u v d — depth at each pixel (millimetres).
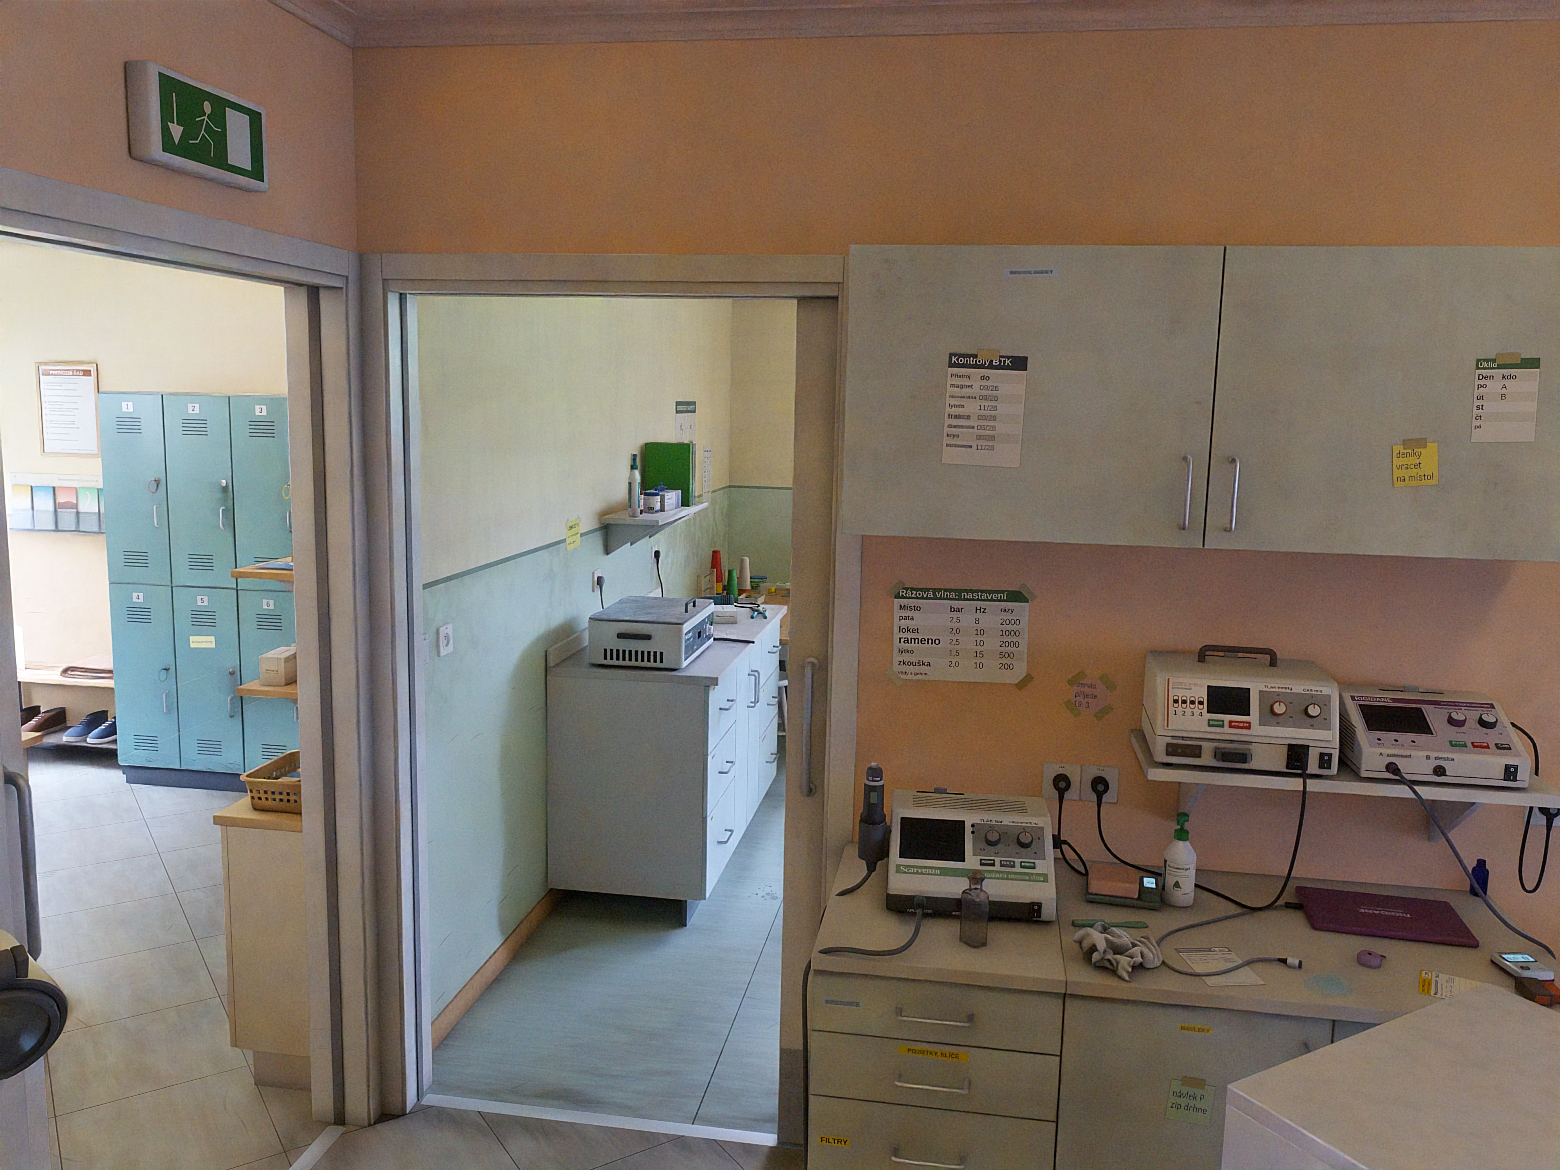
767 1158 2965
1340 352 2214
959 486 2357
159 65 2054
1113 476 2308
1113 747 2698
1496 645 2542
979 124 2563
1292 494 2261
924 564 2710
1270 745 2349
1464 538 2224
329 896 2975
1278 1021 2139
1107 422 2296
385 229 2802
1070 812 2734
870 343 2346
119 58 2029
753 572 7190
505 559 3791
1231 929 2393
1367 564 2560
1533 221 2422
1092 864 2585
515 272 2755
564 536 4327
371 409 2855
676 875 4222
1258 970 2221
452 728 3459
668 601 4530
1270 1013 2139
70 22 1918
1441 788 2311
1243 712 2364
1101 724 2696
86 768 5841
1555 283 2143
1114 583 2649
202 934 4104
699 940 4143
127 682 5509
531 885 4155
